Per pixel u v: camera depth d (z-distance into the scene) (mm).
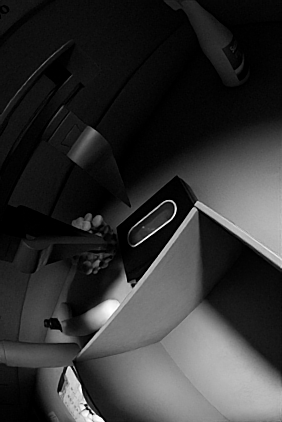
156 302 95
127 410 66
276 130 156
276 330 97
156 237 185
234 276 141
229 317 129
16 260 77
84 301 289
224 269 136
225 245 108
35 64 187
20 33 126
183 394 99
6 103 188
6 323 299
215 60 181
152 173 278
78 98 267
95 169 92
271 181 148
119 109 310
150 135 325
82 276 320
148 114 352
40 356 183
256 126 176
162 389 100
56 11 136
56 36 177
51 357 196
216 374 108
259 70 192
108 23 215
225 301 137
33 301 328
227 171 187
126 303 78
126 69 292
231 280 141
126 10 211
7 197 68
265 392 68
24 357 159
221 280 148
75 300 312
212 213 65
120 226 234
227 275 146
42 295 341
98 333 83
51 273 341
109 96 300
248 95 196
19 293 313
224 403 84
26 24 119
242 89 206
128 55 279
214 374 110
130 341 113
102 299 256
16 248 78
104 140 81
